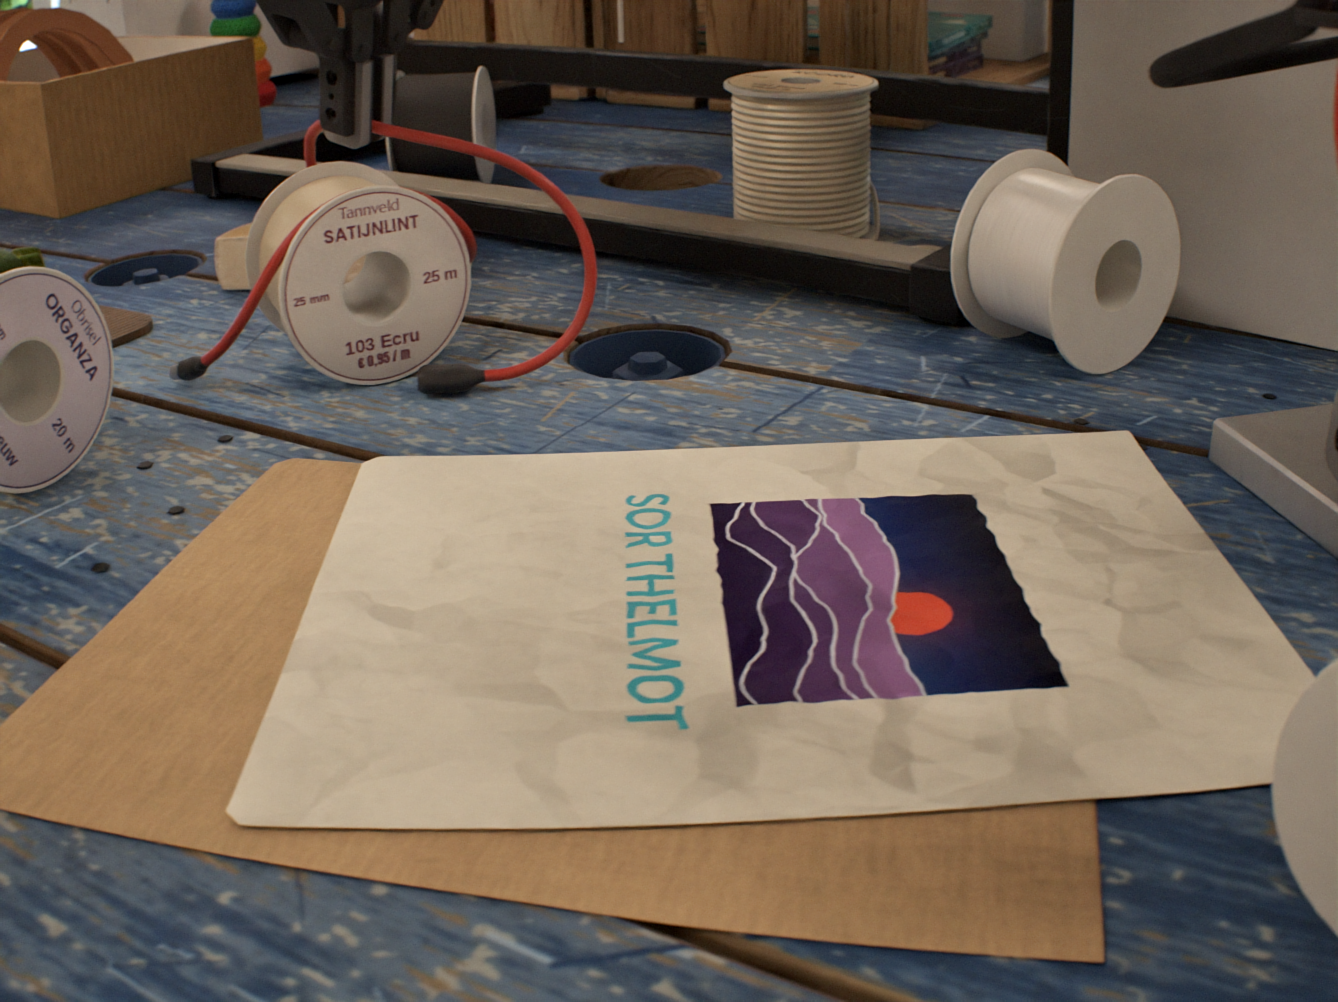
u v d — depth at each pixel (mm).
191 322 709
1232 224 626
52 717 377
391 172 878
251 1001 280
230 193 964
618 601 430
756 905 305
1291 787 277
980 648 396
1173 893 300
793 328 661
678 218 742
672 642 407
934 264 648
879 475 506
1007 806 332
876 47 1081
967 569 438
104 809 338
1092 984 276
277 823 331
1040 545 451
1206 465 507
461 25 1296
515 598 434
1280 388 574
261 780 347
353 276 749
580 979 286
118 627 425
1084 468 506
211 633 421
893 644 401
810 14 1329
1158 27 615
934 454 521
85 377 535
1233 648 389
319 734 368
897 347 633
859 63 1094
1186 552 444
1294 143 594
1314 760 271
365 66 562
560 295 720
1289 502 458
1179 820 323
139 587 451
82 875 317
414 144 915
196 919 304
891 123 1098
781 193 764
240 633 421
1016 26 1347
